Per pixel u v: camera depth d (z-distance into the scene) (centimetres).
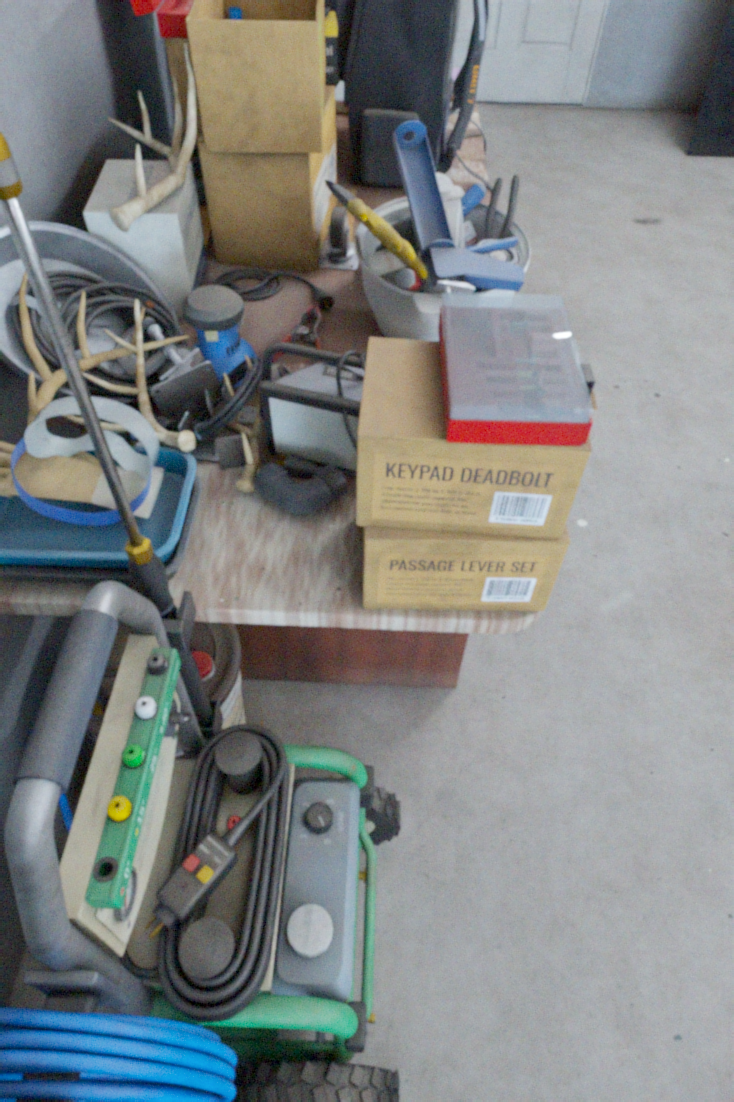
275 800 93.6
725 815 151.2
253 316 134.1
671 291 281.8
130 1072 59.3
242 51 113.8
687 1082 122.6
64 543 92.5
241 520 101.6
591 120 388.8
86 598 65.0
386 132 157.0
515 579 87.4
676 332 264.0
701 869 144.2
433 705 165.6
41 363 101.2
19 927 130.0
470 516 80.4
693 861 145.1
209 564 96.4
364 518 82.0
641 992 130.6
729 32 330.4
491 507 79.1
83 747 154.9
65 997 62.8
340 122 192.6
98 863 63.0
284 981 88.4
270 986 85.1
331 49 236.4
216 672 127.8
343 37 153.8
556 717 164.4
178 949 82.1
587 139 372.9
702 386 243.9
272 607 92.2
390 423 73.6
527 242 121.9
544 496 77.2
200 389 109.8
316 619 92.6
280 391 99.1
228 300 111.3
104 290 119.1
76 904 60.9
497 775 155.3
